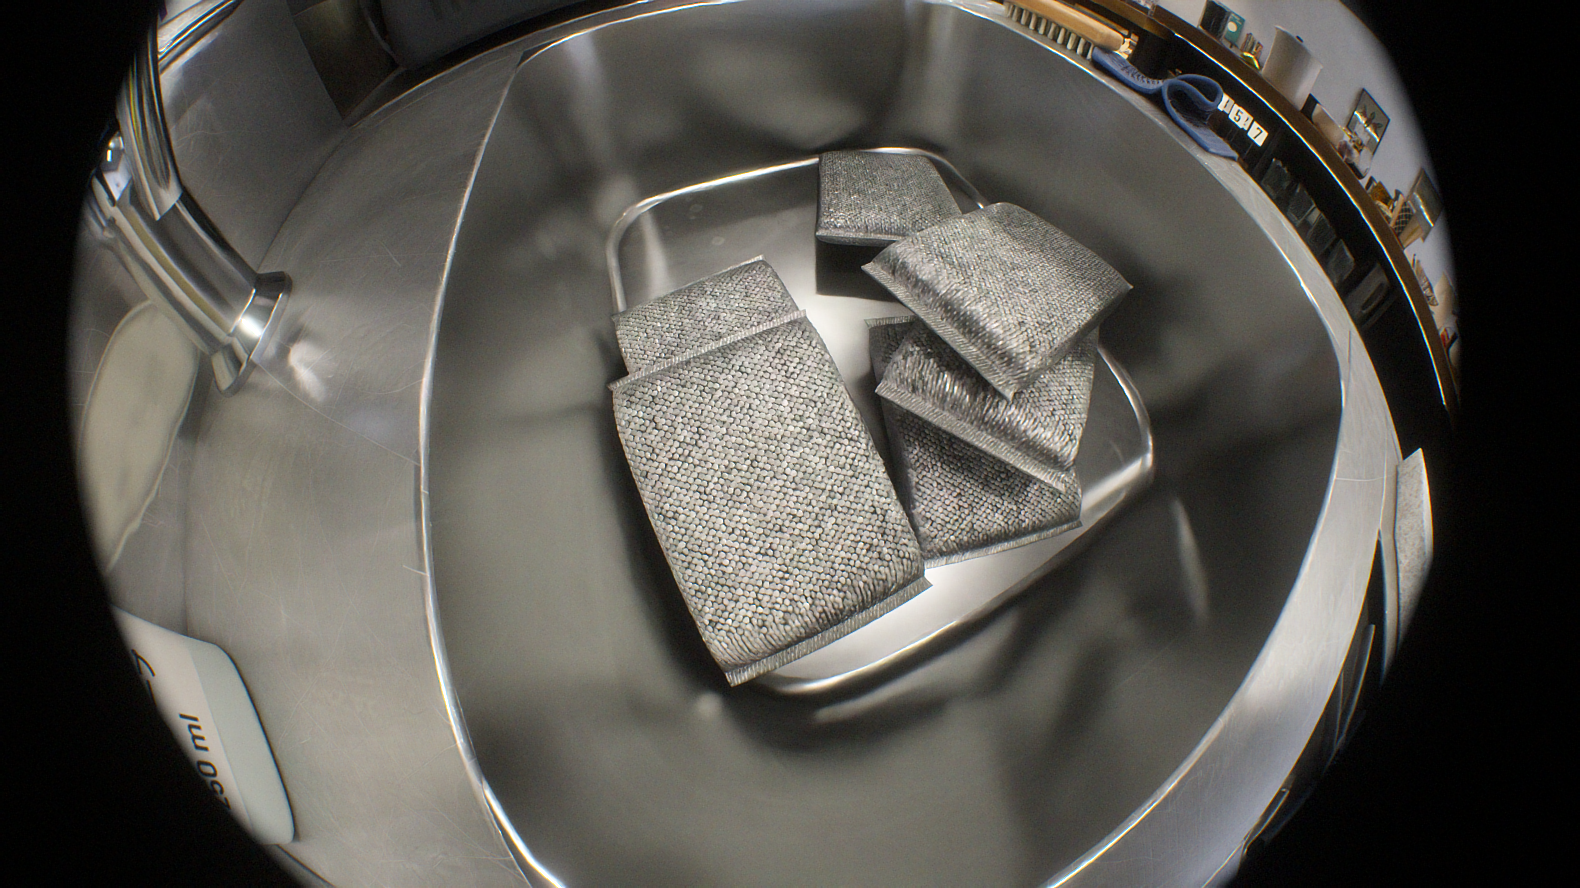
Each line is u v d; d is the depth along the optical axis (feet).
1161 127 0.394
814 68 0.765
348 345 0.202
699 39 0.647
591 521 0.329
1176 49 1.865
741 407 0.463
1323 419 0.166
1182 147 0.371
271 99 0.262
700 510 0.417
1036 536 0.455
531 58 0.506
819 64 0.760
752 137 0.861
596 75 0.629
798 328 0.513
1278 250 0.259
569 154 0.659
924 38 0.737
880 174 0.776
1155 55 2.054
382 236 0.265
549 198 0.517
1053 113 0.592
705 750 0.242
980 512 0.456
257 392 0.184
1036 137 0.656
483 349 0.258
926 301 0.485
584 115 0.663
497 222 0.333
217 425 0.164
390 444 0.164
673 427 0.448
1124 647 0.201
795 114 0.845
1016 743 0.175
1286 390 0.258
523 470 0.257
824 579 0.399
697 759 0.224
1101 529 0.476
